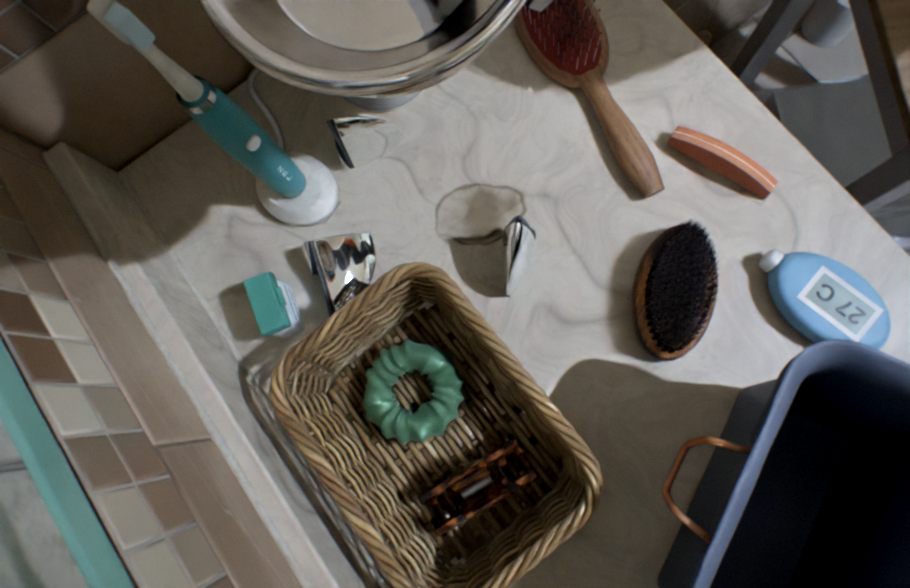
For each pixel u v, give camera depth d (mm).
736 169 465
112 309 407
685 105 501
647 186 475
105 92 470
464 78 525
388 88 179
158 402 381
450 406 443
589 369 468
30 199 407
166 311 437
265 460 417
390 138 501
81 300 380
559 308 479
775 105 1124
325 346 437
